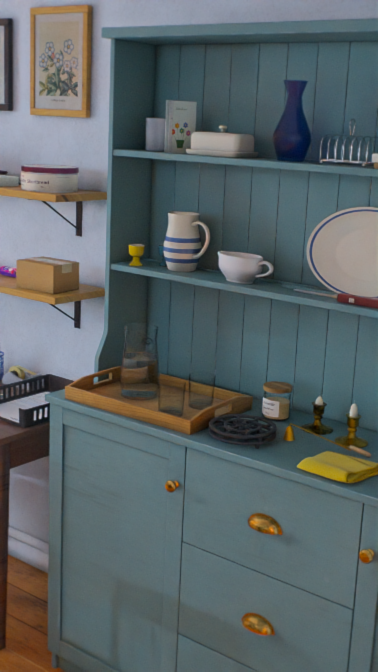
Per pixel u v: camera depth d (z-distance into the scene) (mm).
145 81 2787
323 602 2218
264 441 2353
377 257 2413
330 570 2190
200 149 2557
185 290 2870
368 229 2439
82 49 3002
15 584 3454
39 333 3381
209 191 2752
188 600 2498
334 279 2468
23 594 3386
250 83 2604
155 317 2965
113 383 2831
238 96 2636
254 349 2738
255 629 2330
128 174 2800
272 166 2390
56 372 3356
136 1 2860
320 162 2360
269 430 2450
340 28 2173
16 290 3045
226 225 2733
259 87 2588
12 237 3393
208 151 2529
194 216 2677
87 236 3151
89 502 2699
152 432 2469
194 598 2483
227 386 2824
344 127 2442
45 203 3023
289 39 2420
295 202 2572
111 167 2737
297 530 2233
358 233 2454
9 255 3419
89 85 3027
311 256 2507
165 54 2777
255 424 2437
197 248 2699
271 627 2328
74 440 2698
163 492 2505
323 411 2496
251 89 2605
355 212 2449
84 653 2812
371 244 2428
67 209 3191
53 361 3357
